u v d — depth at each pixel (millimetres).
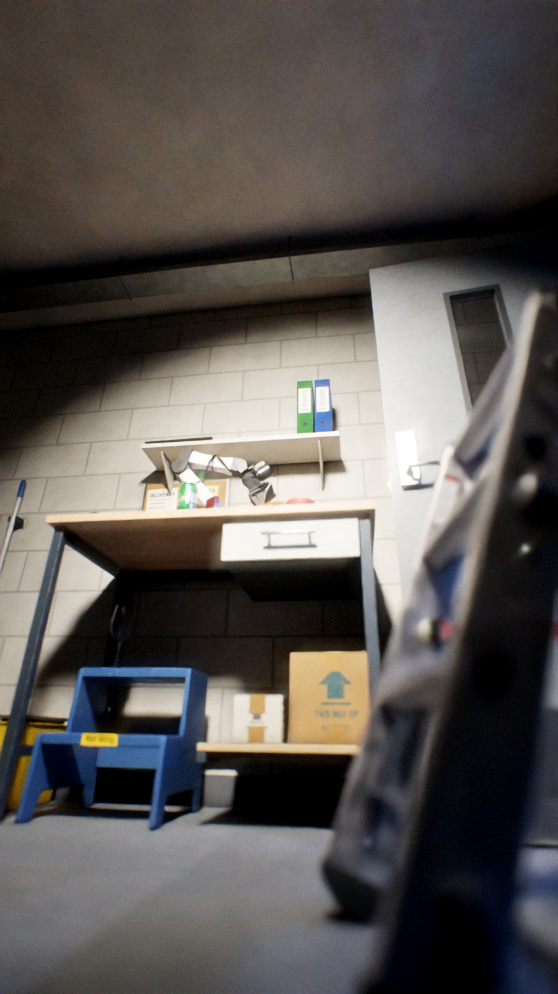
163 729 1889
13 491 2522
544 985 499
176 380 2717
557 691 1270
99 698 1779
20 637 2146
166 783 1377
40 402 2788
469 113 1994
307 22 1749
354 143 2104
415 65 1855
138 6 1719
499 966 310
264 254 2485
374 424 2402
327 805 1695
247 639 2006
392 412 1789
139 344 2891
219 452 2281
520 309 1861
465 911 327
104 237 2524
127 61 1859
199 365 2745
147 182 2268
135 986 483
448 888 359
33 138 2106
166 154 2157
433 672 507
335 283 2761
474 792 391
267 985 489
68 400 2764
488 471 559
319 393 2267
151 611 2119
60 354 2949
